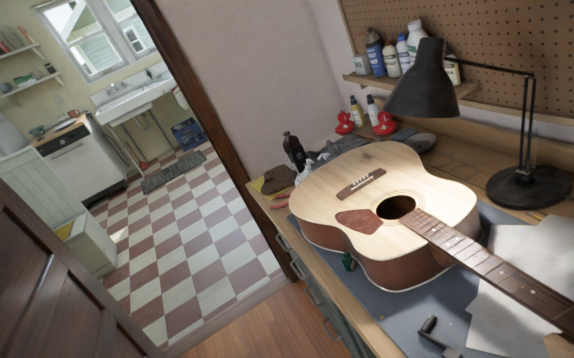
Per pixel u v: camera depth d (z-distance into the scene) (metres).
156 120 5.264
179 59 1.702
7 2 4.389
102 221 4.298
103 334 1.713
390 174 1.085
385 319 0.843
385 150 1.200
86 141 4.424
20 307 1.361
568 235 0.845
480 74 1.066
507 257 0.853
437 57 0.754
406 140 1.373
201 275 2.773
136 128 5.209
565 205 0.922
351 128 1.633
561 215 0.904
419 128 1.454
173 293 2.734
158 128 5.307
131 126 5.180
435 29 1.126
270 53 1.848
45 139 4.268
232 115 1.880
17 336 1.271
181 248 3.181
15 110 4.696
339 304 0.933
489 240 0.907
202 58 1.747
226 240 3.012
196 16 1.685
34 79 4.507
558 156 1.000
